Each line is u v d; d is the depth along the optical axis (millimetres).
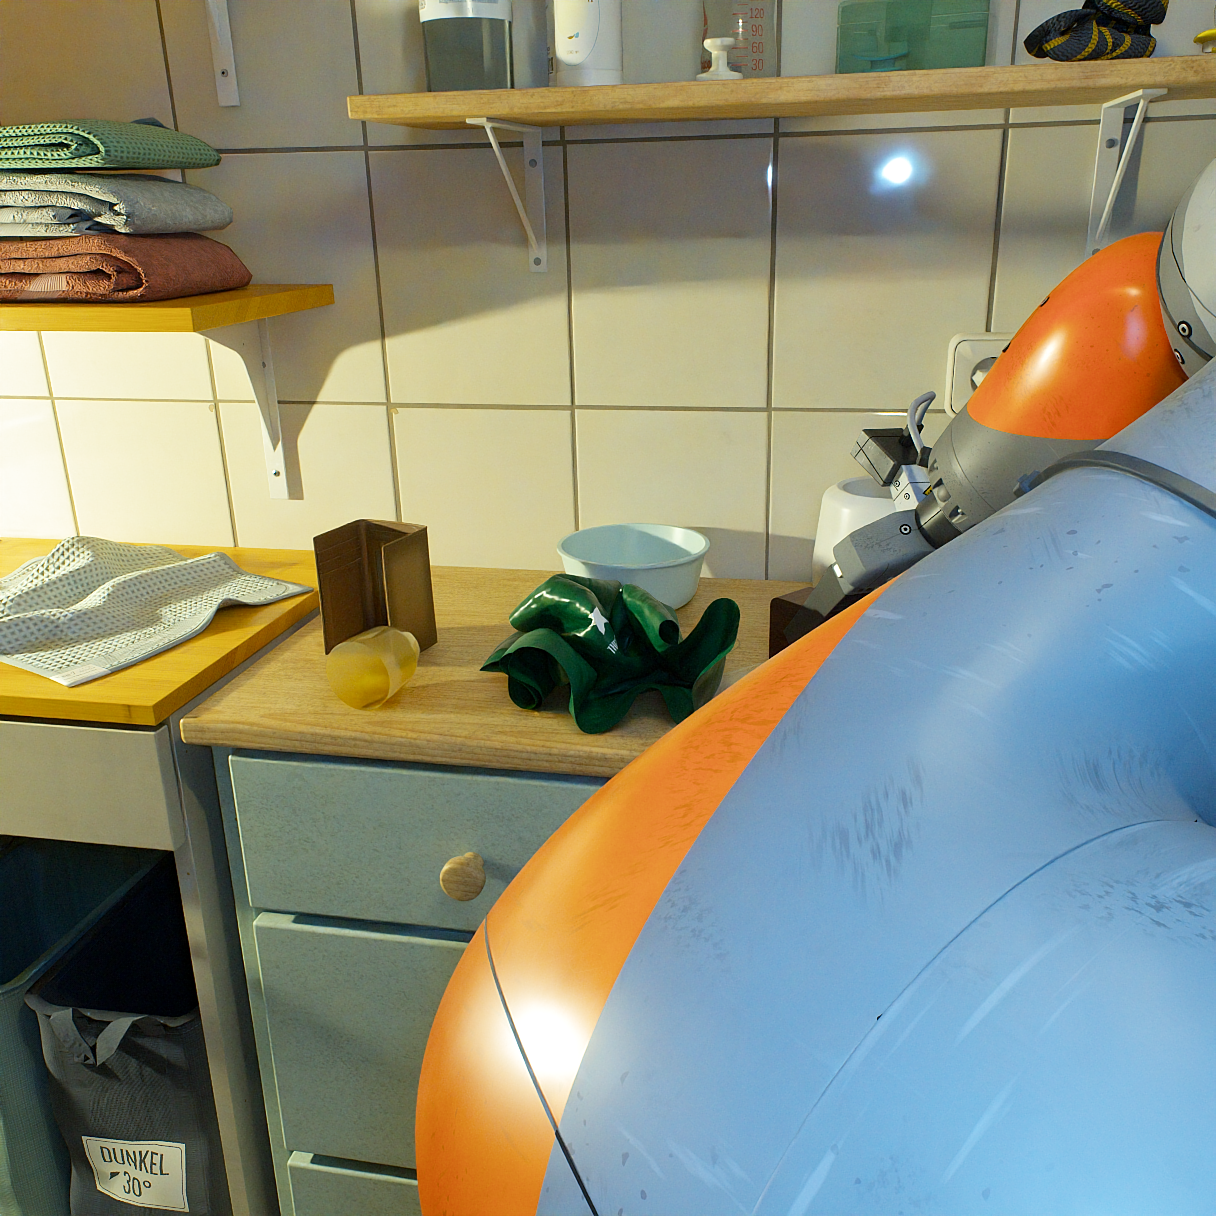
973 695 209
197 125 1193
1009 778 196
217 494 1331
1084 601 216
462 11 997
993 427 714
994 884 173
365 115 957
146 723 930
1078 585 219
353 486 1292
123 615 1103
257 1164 1136
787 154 1085
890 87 870
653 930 195
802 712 222
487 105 934
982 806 190
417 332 1217
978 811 189
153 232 1038
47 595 1143
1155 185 1032
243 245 1225
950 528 797
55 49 1198
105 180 1011
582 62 939
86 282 1015
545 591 923
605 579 1090
